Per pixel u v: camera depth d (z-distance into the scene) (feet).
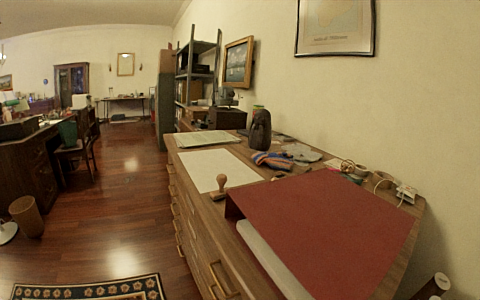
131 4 9.473
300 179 1.299
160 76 8.060
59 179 5.163
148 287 2.548
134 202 5.050
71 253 2.631
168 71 8.267
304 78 3.086
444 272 0.921
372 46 1.795
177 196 2.540
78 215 3.831
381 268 0.500
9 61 7.458
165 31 15.960
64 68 10.990
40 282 1.583
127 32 14.022
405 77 1.530
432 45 1.091
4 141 2.329
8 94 8.481
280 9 3.259
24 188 2.795
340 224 0.809
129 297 2.227
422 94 1.371
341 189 1.170
